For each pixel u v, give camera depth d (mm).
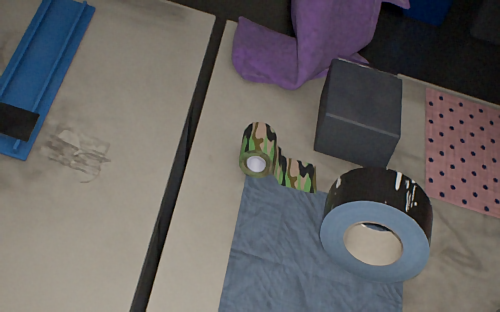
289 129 953
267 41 1027
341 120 880
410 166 954
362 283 829
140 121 913
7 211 800
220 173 888
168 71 975
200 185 871
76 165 854
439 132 1000
